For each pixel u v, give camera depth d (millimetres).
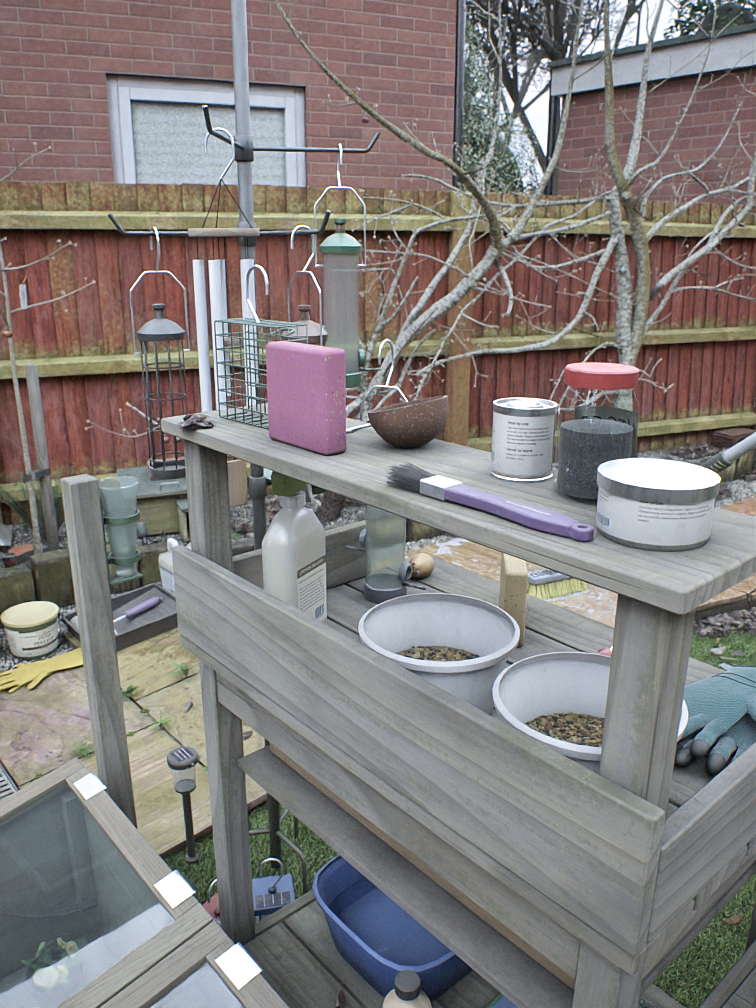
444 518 711
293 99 4933
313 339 1292
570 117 6103
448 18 5121
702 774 876
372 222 3970
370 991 1264
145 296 3705
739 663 2708
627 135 5782
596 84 5818
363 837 1082
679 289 4399
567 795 663
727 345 5198
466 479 810
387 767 854
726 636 2894
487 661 866
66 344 3635
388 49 5034
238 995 1015
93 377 3721
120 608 2947
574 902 681
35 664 2582
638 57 5534
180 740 2210
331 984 1276
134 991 1039
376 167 5219
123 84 4563
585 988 719
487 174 5784
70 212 3470
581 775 654
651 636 595
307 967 1307
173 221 3616
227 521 1138
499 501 695
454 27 5153
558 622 1241
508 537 657
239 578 1050
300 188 3844
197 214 3669
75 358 3646
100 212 3512
